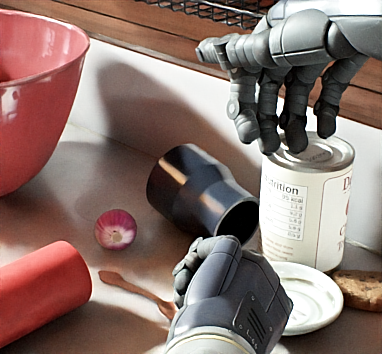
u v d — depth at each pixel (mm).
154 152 928
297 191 665
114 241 729
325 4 425
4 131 737
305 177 658
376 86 716
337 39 419
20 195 842
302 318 644
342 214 688
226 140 843
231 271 510
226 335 455
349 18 407
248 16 726
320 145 703
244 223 760
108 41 923
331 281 666
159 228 787
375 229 748
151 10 880
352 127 730
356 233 764
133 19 904
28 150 777
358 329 647
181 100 871
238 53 467
